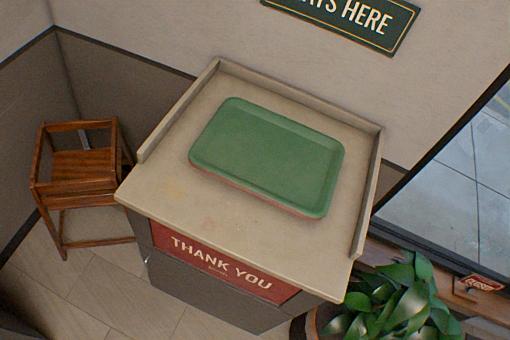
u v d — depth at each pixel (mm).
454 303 1494
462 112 896
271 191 879
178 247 987
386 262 1555
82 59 1418
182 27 1082
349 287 1510
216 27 1032
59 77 1506
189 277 1199
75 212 1893
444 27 742
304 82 1067
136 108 1547
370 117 1063
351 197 935
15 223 1617
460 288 1515
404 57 855
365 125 1073
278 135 996
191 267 1089
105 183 1297
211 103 1047
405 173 1182
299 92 1084
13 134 1365
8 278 1598
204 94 1065
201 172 896
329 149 1000
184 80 1279
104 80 1476
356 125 1089
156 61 1256
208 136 935
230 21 995
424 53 820
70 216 1873
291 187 898
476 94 834
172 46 1165
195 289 1311
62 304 1591
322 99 1085
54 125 1382
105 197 1370
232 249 790
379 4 761
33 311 1537
